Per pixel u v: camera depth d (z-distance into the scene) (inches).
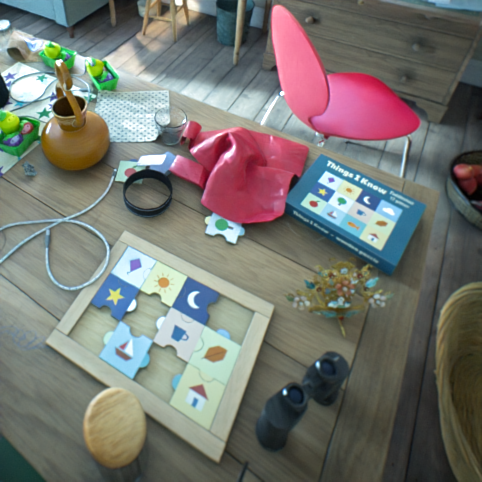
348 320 31.45
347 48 91.54
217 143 41.83
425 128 87.83
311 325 31.29
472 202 67.62
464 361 52.81
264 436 25.31
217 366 29.06
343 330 30.68
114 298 33.02
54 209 40.39
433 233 69.12
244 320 31.56
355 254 35.18
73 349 30.27
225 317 31.79
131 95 53.26
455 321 50.75
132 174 41.24
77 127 41.91
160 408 27.32
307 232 37.28
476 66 95.88
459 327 52.38
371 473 24.80
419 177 78.09
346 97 69.35
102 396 23.24
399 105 67.01
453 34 78.59
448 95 84.75
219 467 25.31
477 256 65.72
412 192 40.09
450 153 82.27
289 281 33.94
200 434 26.19
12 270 35.69
